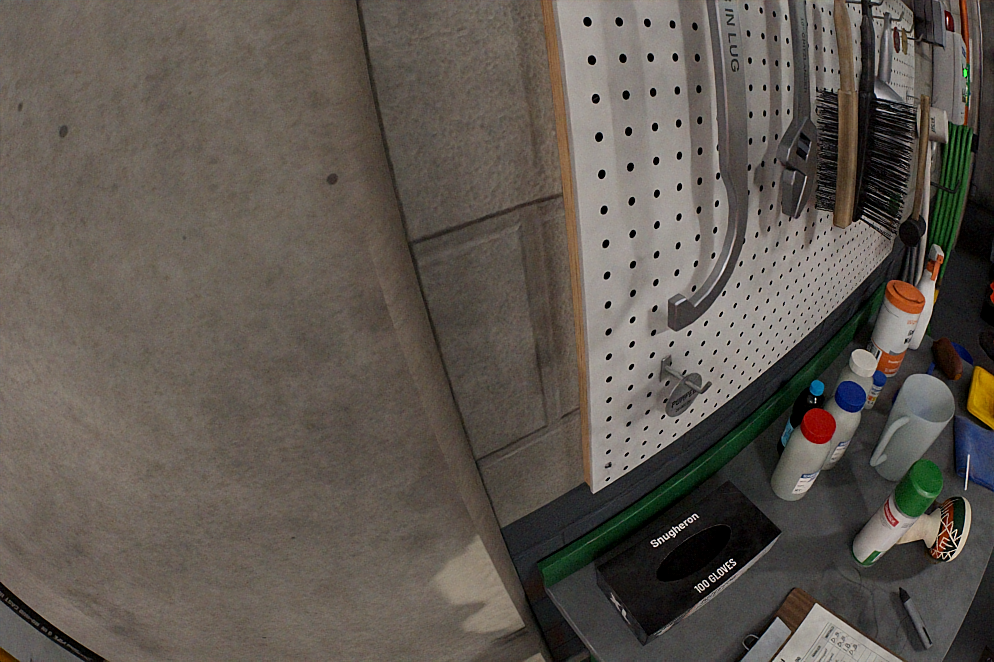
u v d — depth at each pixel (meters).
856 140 0.336
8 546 0.102
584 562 0.563
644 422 0.443
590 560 0.570
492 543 0.405
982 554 0.335
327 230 0.195
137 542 0.191
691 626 0.461
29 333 0.110
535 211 0.286
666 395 0.441
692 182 0.320
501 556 0.435
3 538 0.099
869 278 0.811
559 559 0.518
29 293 0.105
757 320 0.483
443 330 0.292
